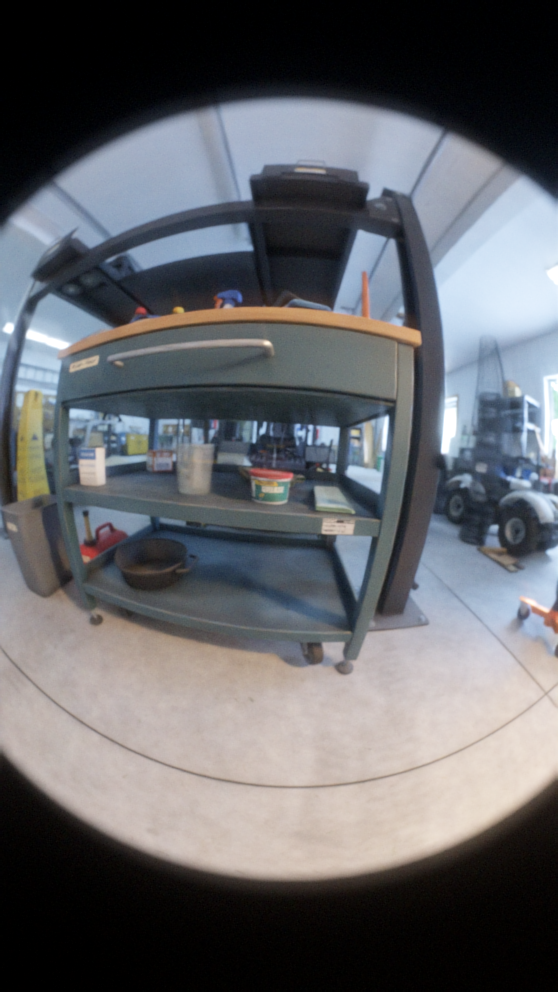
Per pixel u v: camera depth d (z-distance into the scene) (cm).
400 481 39.0
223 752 24.1
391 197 41.4
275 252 81.3
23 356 218.5
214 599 54.7
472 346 290.3
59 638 35.9
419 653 53.3
